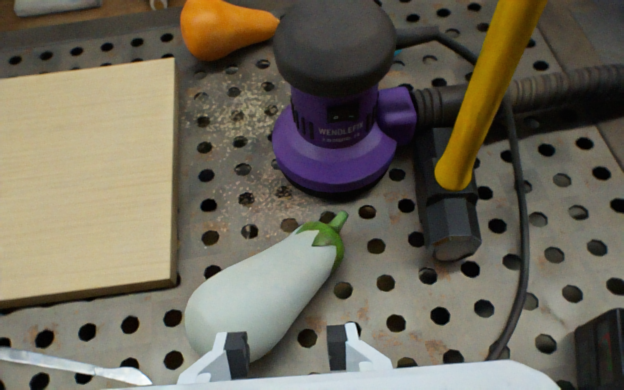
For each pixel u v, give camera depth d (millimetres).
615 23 1719
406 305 372
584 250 383
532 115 453
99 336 380
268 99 489
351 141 381
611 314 304
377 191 425
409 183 427
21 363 374
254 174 445
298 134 396
